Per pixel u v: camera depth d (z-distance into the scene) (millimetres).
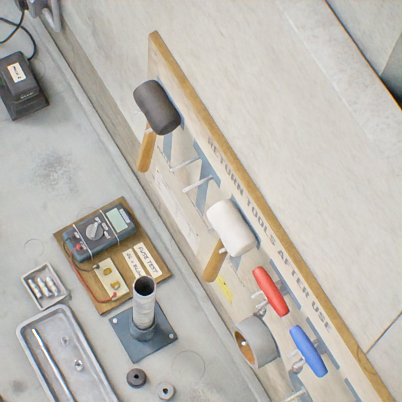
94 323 2911
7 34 3189
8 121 3100
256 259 2201
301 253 1977
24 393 2848
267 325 2382
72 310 2922
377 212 1561
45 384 2826
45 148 3074
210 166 2178
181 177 2445
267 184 1962
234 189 2100
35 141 3081
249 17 1649
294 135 1716
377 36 1447
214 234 2421
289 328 2227
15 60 3014
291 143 1746
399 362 1786
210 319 2889
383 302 1717
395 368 1818
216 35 1826
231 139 2030
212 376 2869
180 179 2463
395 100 1548
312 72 1531
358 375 1955
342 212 1688
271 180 1930
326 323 1977
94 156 3068
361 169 1538
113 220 2946
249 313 2481
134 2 2183
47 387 2824
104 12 2444
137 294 2525
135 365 2876
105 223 2944
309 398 2357
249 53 1723
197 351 2890
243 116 1900
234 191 2107
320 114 1577
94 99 3017
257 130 1868
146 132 2225
